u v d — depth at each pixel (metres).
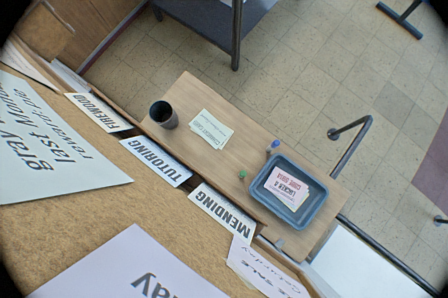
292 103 1.657
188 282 0.117
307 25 1.747
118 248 0.099
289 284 0.272
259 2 1.516
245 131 0.710
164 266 0.115
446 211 1.544
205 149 0.703
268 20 1.752
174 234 0.177
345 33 1.739
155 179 0.309
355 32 1.741
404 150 1.610
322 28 1.744
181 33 1.737
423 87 1.680
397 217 1.543
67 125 0.216
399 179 1.581
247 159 0.698
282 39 1.728
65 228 0.090
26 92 0.196
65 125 0.211
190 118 0.716
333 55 1.711
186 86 0.730
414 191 1.568
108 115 0.401
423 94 1.671
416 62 1.710
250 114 1.647
